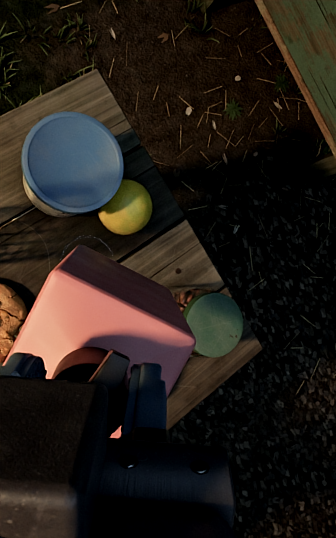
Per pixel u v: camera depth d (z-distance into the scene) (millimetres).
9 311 549
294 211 1635
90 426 93
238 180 1555
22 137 587
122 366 164
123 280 270
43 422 93
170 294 314
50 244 595
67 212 509
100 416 98
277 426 1582
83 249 307
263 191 1590
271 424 1573
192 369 664
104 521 96
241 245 1551
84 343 209
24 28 1301
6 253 575
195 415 1468
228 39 1558
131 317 215
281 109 1629
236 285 1539
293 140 1644
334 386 1676
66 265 225
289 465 1594
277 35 912
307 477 1620
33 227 588
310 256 1655
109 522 96
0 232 573
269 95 1612
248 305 1554
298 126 1653
